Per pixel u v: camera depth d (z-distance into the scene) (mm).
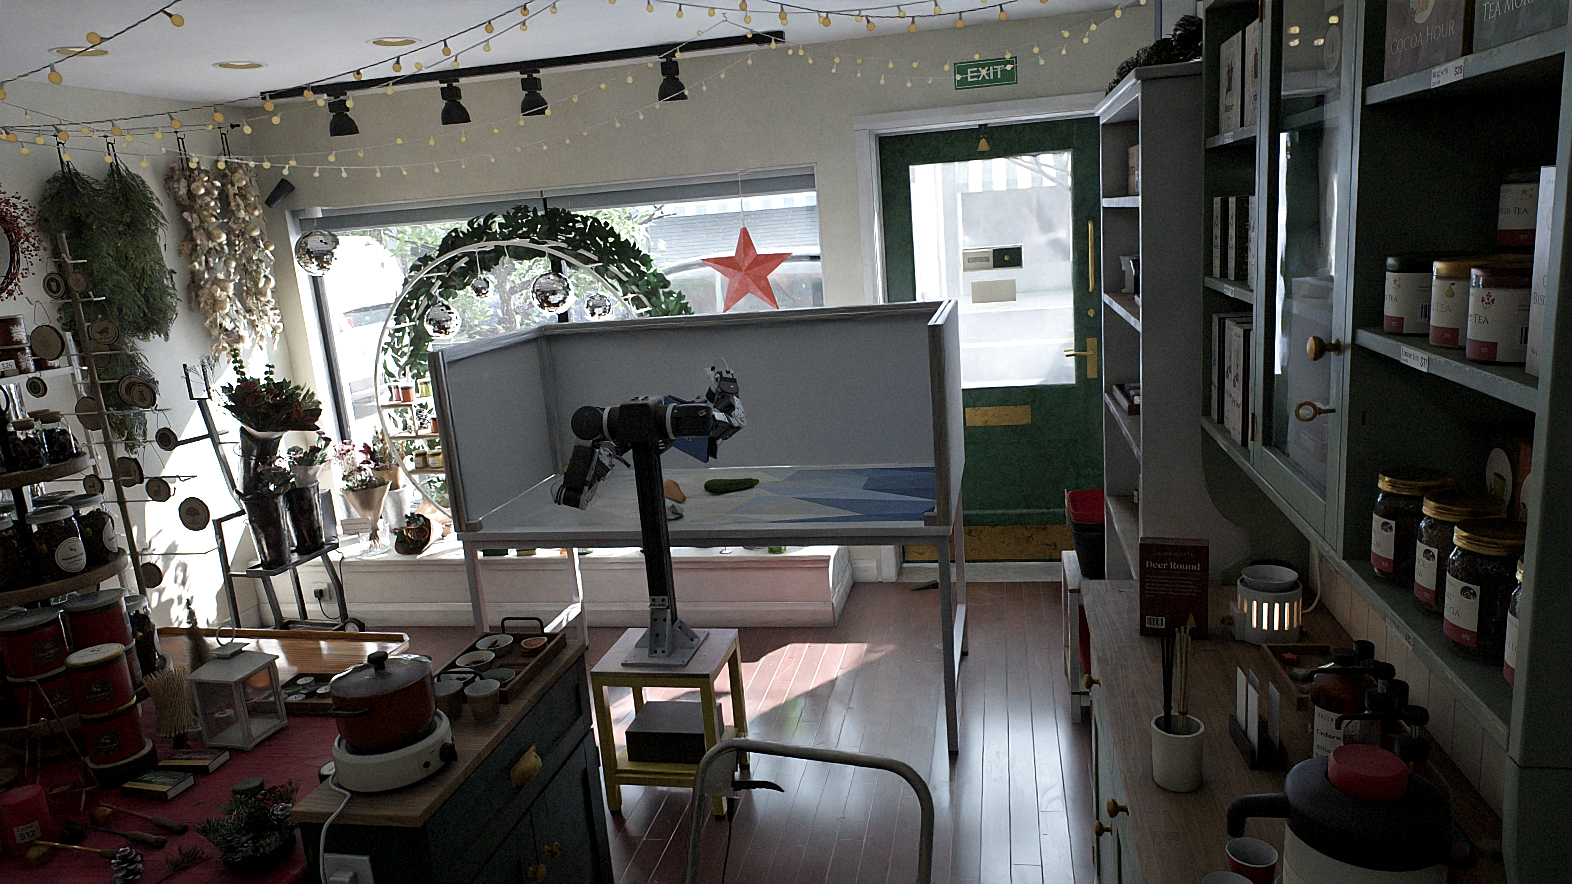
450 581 4651
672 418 2875
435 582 4667
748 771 3241
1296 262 1614
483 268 4682
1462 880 1231
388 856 1594
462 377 3473
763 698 3731
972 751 3254
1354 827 927
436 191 4806
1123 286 2962
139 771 1967
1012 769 3132
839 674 3878
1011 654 3934
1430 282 1073
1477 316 912
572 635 4466
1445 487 1131
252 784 1769
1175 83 2059
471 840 1717
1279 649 1840
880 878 2667
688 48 4080
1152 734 1472
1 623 1985
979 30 4203
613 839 2933
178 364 4456
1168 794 1454
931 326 2928
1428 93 1031
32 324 3790
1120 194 2907
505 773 1839
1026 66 4201
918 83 4295
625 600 4506
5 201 3617
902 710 3559
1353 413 1218
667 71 4104
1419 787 962
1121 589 2225
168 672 2221
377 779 1604
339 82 4379
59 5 2796
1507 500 1126
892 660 3963
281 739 2093
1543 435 779
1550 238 760
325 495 4971
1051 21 4145
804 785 3135
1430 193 1150
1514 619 883
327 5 3030
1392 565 1162
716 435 3005
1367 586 1176
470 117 4693
